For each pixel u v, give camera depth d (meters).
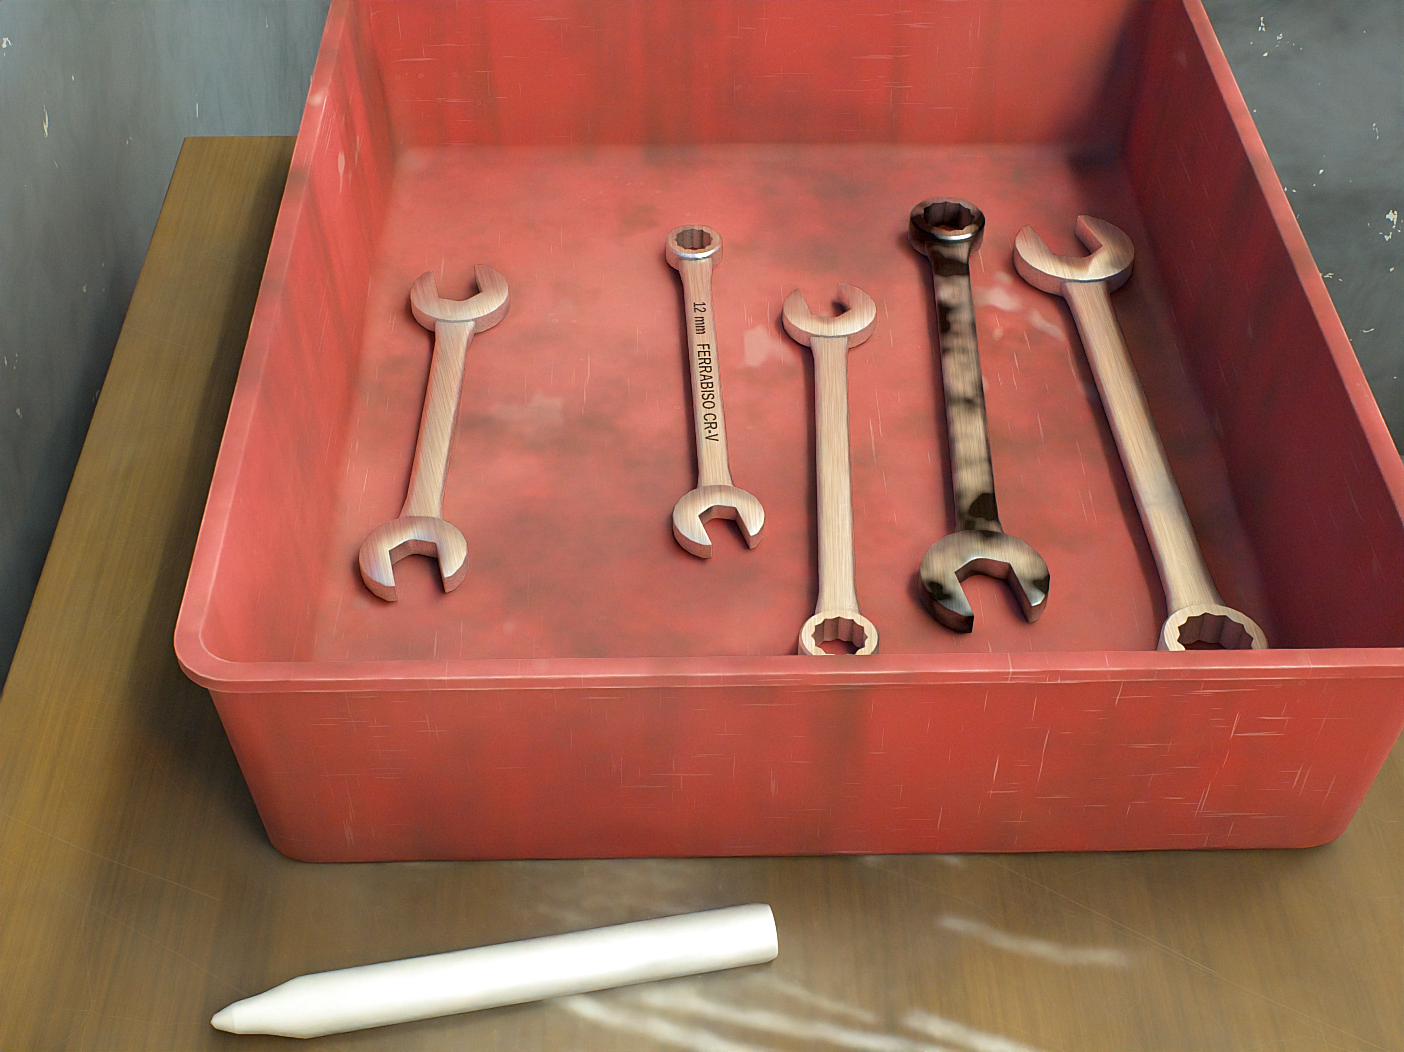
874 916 0.504
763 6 0.731
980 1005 0.485
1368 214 1.755
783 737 0.475
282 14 1.146
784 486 0.624
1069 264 0.698
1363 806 0.532
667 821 0.500
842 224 0.734
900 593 0.589
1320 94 1.671
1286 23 1.625
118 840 0.521
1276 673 0.455
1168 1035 0.479
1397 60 1.651
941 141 0.767
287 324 0.565
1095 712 0.471
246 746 0.475
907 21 0.736
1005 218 0.737
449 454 0.627
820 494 0.610
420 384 0.662
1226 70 0.656
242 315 0.694
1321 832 0.510
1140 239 0.725
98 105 0.770
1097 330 0.671
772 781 0.488
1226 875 0.515
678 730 0.472
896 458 0.635
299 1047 0.475
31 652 0.572
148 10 0.847
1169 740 0.480
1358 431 0.521
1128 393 0.645
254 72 1.065
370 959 0.494
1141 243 0.723
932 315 0.692
